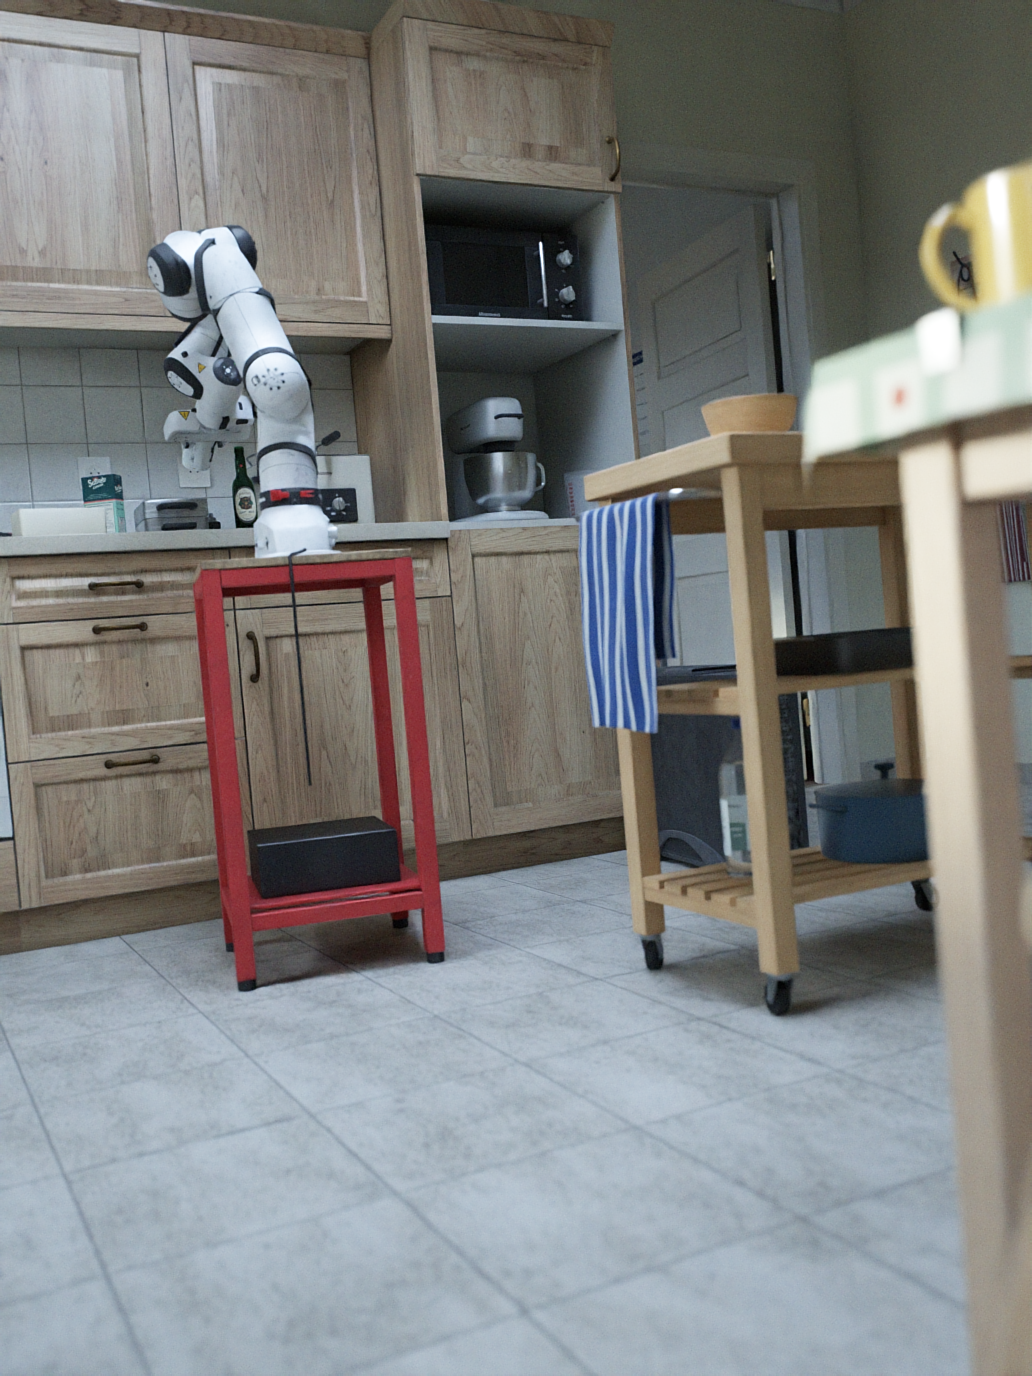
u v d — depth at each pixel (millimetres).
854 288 4610
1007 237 797
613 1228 1293
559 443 3900
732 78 4387
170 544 2937
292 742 3084
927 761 852
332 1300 1195
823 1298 1126
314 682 3110
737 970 2220
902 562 2497
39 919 2883
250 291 2498
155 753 2941
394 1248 1289
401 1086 1769
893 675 2073
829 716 4580
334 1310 1176
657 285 5369
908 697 2499
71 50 3119
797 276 4531
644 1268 1206
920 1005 1937
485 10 3313
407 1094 1735
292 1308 1186
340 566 2394
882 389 810
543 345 3639
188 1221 1392
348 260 3417
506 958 2441
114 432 3467
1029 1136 835
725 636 5110
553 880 3195
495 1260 1246
